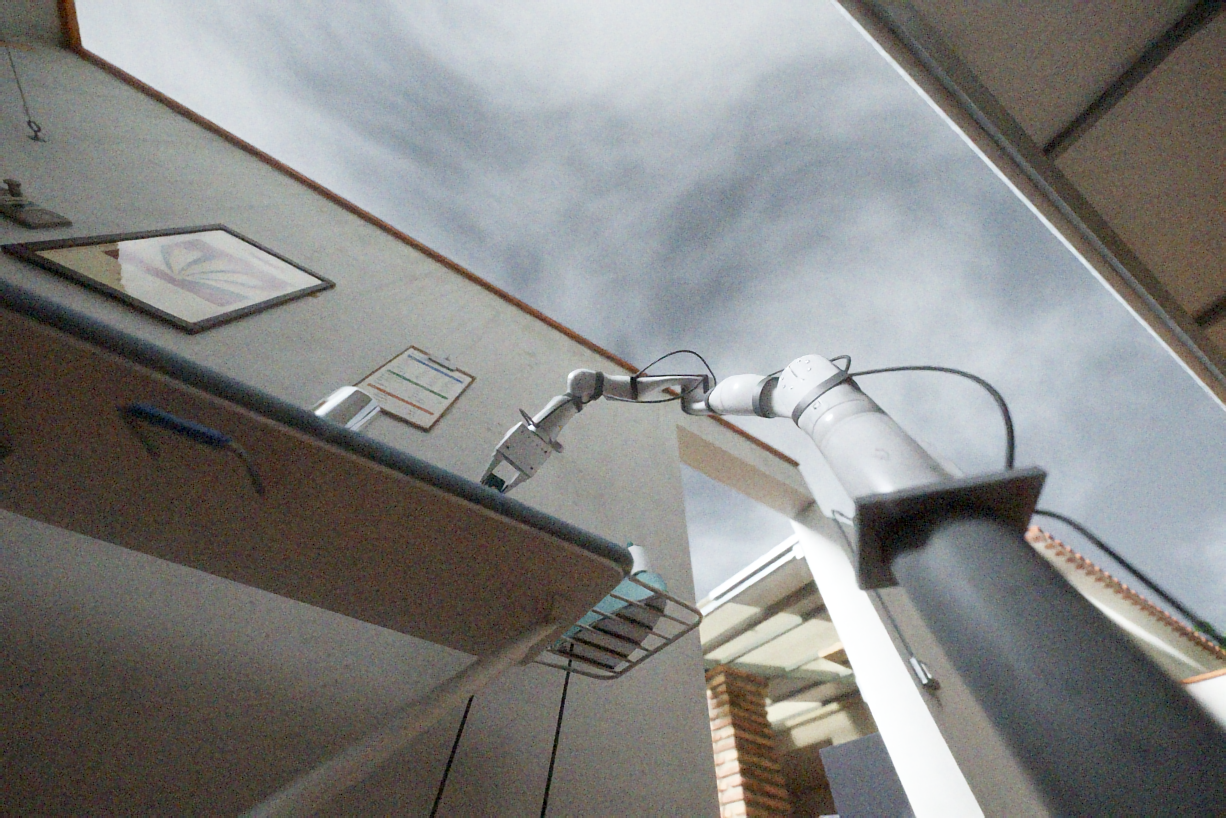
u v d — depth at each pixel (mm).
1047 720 205
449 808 526
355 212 1651
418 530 432
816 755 5420
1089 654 210
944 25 1206
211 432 324
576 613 516
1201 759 171
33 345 318
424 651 642
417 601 522
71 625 469
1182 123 1306
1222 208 1436
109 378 334
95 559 519
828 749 1611
